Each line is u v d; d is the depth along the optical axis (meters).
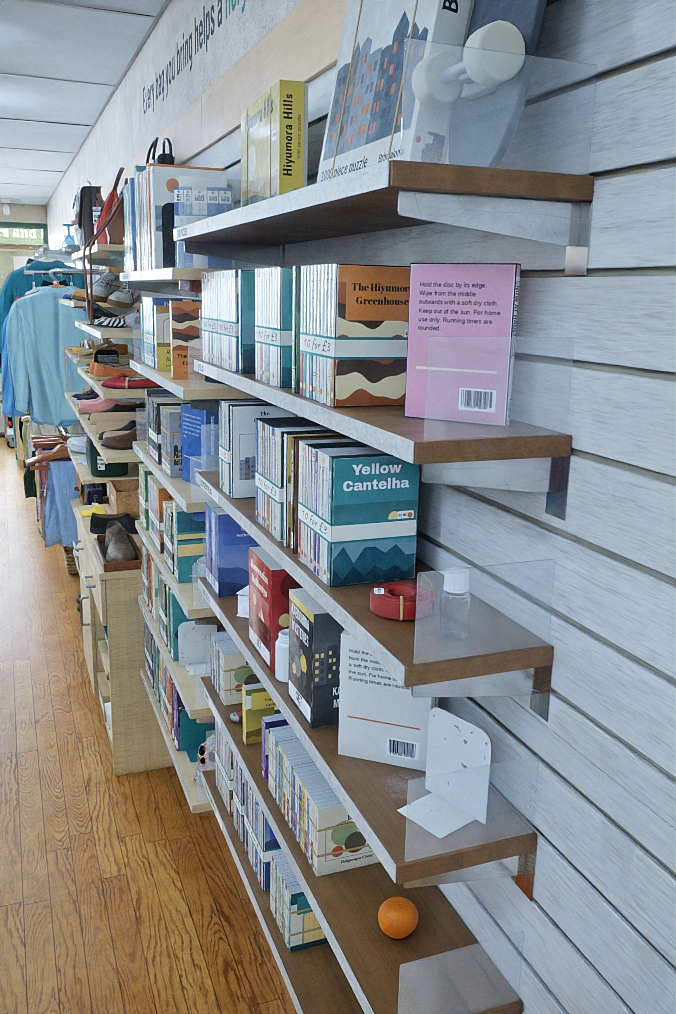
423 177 0.858
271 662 1.574
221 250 1.908
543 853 1.110
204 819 2.984
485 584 1.204
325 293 1.185
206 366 1.842
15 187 8.760
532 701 1.107
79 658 4.257
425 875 1.064
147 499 2.788
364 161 1.178
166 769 3.290
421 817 1.143
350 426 1.093
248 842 1.863
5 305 5.586
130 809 3.032
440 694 1.034
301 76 1.731
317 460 1.261
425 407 1.089
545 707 1.080
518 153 1.061
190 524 2.285
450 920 1.330
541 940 1.128
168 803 3.072
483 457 0.957
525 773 1.138
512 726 1.161
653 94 0.840
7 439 10.284
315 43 1.647
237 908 2.557
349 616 1.140
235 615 1.846
